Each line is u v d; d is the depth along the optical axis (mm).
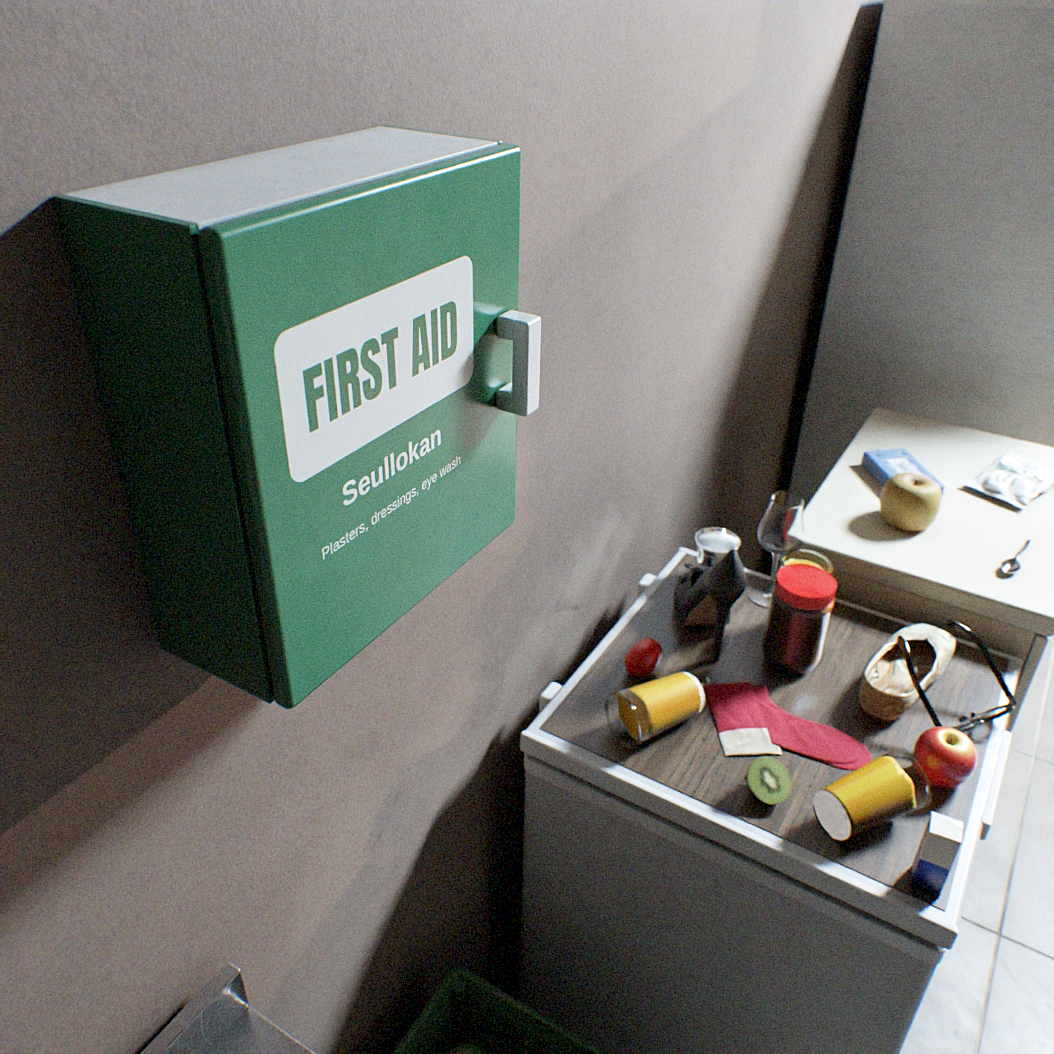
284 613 640
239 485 587
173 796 804
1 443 574
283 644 650
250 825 912
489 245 725
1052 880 2102
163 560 677
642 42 1136
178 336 551
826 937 1140
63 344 590
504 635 1294
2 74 512
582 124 1069
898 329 2153
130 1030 846
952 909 1056
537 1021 1297
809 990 1200
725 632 1470
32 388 581
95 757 714
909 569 1492
